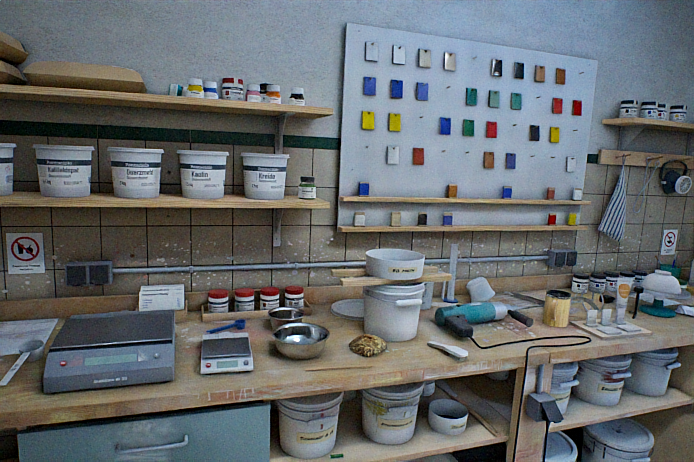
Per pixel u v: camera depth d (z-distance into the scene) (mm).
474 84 1946
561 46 2095
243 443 1236
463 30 1928
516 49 1984
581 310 1958
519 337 1622
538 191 2140
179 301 1638
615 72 2217
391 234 1973
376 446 1521
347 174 1832
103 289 1648
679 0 2276
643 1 2204
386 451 1497
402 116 1867
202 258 1740
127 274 1664
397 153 1874
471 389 1934
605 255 2385
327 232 1881
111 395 1117
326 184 1847
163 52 1586
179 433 1176
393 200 1853
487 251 2144
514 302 2033
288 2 1689
